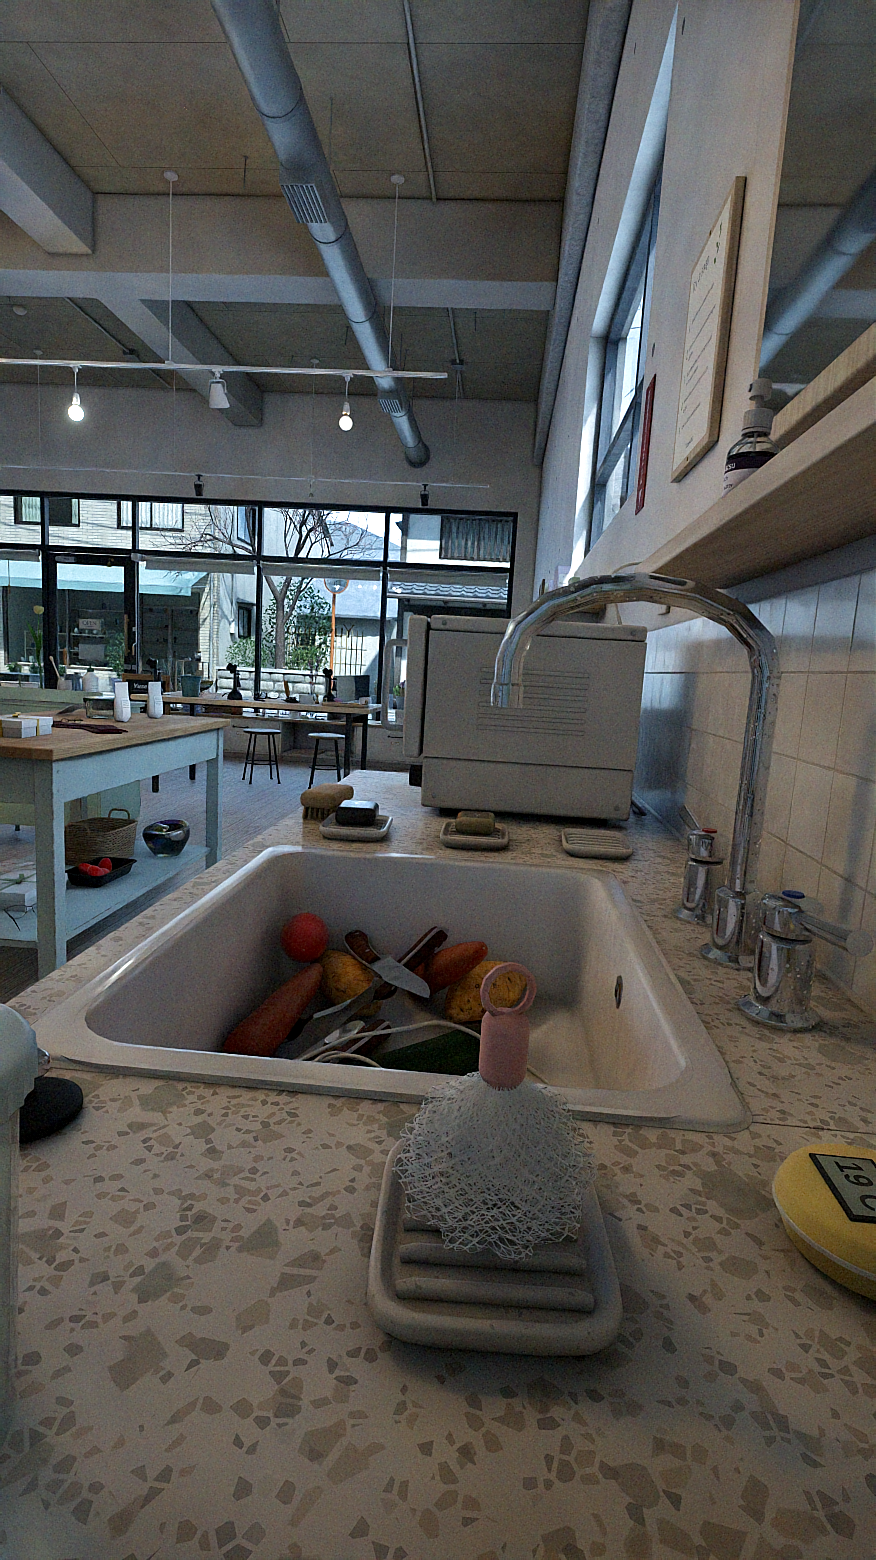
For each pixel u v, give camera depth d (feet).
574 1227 0.919
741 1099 1.287
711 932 1.965
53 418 27.298
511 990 2.523
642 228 7.873
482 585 27.126
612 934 2.203
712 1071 1.358
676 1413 0.733
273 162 14.298
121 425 27.149
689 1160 1.123
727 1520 0.641
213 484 27.199
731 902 1.900
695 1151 1.145
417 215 15.166
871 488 1.456
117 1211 0.953
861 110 1.967
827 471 1.361
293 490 27.014
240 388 24.485
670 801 3.718
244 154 14.119
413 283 15.511
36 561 28.246
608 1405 0.737
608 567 6.890
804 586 2.226
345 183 14.797
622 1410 0.732
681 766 3.546
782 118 2.610
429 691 3.549
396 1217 0.930
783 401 2.400
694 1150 1.148
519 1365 0.774
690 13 4.785
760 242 2.984
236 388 24.142
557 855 2.984
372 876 2.751
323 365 23.933
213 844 11.115
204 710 28.167
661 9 6.024
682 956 1.960
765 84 3.065
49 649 28.807
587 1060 2.277
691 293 3.962
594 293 10.350
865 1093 1.340
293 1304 0.831
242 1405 0.715
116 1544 0.598
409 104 12.621
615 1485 0.664
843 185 2.049
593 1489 0.660
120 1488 0.638
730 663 2.894
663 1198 1.037
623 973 1.981
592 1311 0.810
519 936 2.728
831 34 2.211
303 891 2.763
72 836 10.098
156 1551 0.595
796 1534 0.634
